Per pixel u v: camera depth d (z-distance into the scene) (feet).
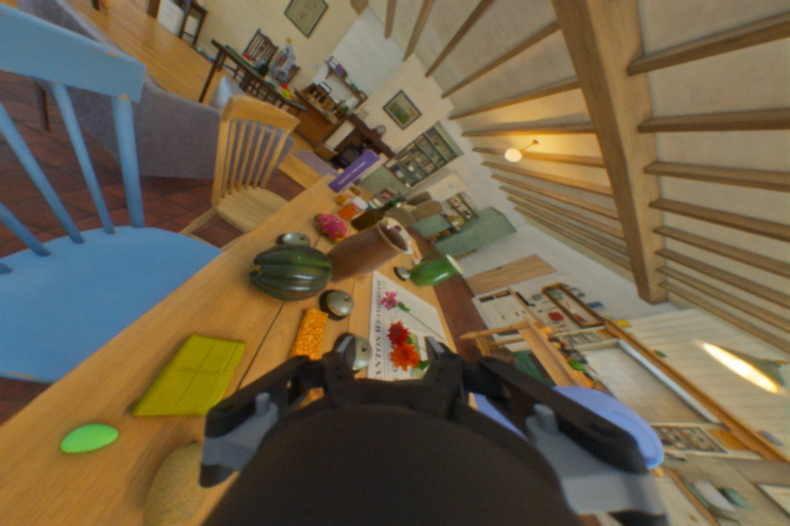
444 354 0.346
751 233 3.856
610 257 9.663
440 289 10.776
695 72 3.009
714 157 3.650
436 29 6.972
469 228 16.710
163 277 1.444
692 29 2.702
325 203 2.353
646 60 3.183
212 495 0.486
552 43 4.363
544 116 6.353
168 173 2.554
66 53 0.697
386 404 0.218
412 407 0.184
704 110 3.266
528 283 13.923
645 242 6.391
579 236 11.285
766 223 3.692
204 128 2.262
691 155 3.931
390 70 10.903
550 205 11.009
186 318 0.713
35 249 1.038
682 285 7.199
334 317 1.197
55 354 0.911
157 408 0.499
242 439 0.192
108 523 0.378
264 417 0.225
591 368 8.683
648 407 7.287
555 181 8.331
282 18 9.650
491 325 12.214
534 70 5.286
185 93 6.222
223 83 3.420
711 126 3.159
